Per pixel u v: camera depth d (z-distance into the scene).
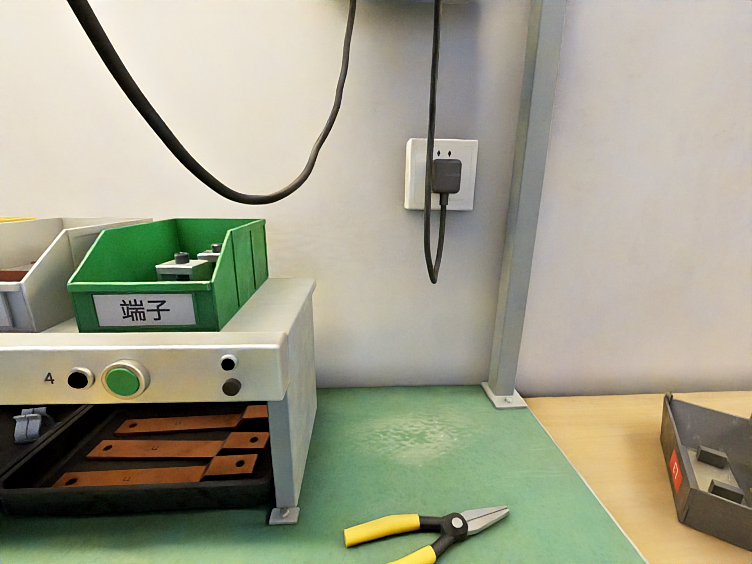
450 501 0.326
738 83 0.435
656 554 0.297
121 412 0.439
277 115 0.412
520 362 0.528
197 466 0.352
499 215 0.463
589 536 0.293
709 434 0.418
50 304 0.259
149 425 0.411
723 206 0.480
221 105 0.405
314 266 0.466
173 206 0.433
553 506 0.322
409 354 0.512
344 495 0.330
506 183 0.452
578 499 0.329
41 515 0.299
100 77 0.389
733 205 0.480
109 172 0.417
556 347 0.525
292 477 0.304
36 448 0.335
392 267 0.473
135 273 0.312
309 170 0.233
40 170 0.412
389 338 0.503
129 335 0.240
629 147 0.449
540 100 0.385
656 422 0.472
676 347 0.539
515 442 0.405
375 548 0.281
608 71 0.422
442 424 0.434
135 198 0.428
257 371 0.233
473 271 0.483
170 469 0.347
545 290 0.498
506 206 0.460
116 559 0.268
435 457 0.380
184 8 0.376
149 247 0.334
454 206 0.421
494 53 0.409
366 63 0.403
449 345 0.512
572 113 0.433
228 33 0.386
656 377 0.552
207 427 0.410
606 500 0.350
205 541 0.284
